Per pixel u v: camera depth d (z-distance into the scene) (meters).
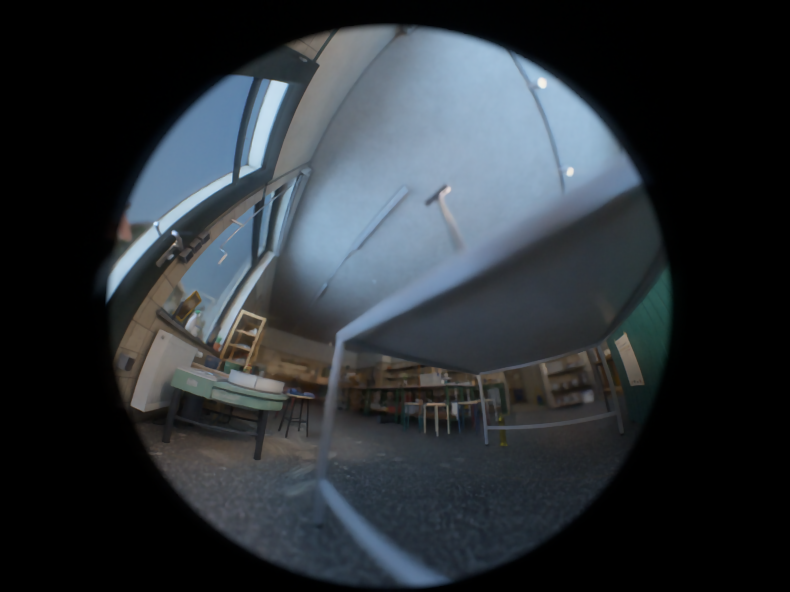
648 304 0.324
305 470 0.709
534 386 5.174
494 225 2.458
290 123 0.765
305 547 0.192
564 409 1.986
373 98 1.109
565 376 2.552
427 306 0.463
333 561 0.164
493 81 0.761
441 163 1.745
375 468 0.888
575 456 0.517
